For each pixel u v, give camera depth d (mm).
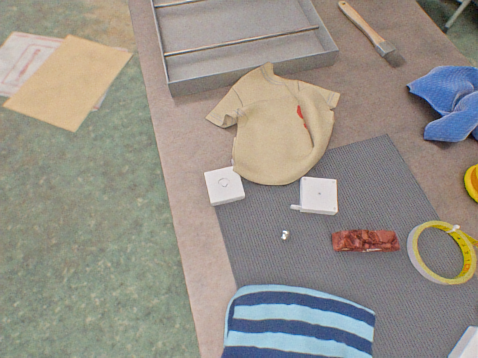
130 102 1543
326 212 382
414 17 568
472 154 434
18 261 1187
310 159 395
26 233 1237
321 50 524
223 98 477
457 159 430
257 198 401
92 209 1284
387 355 321
